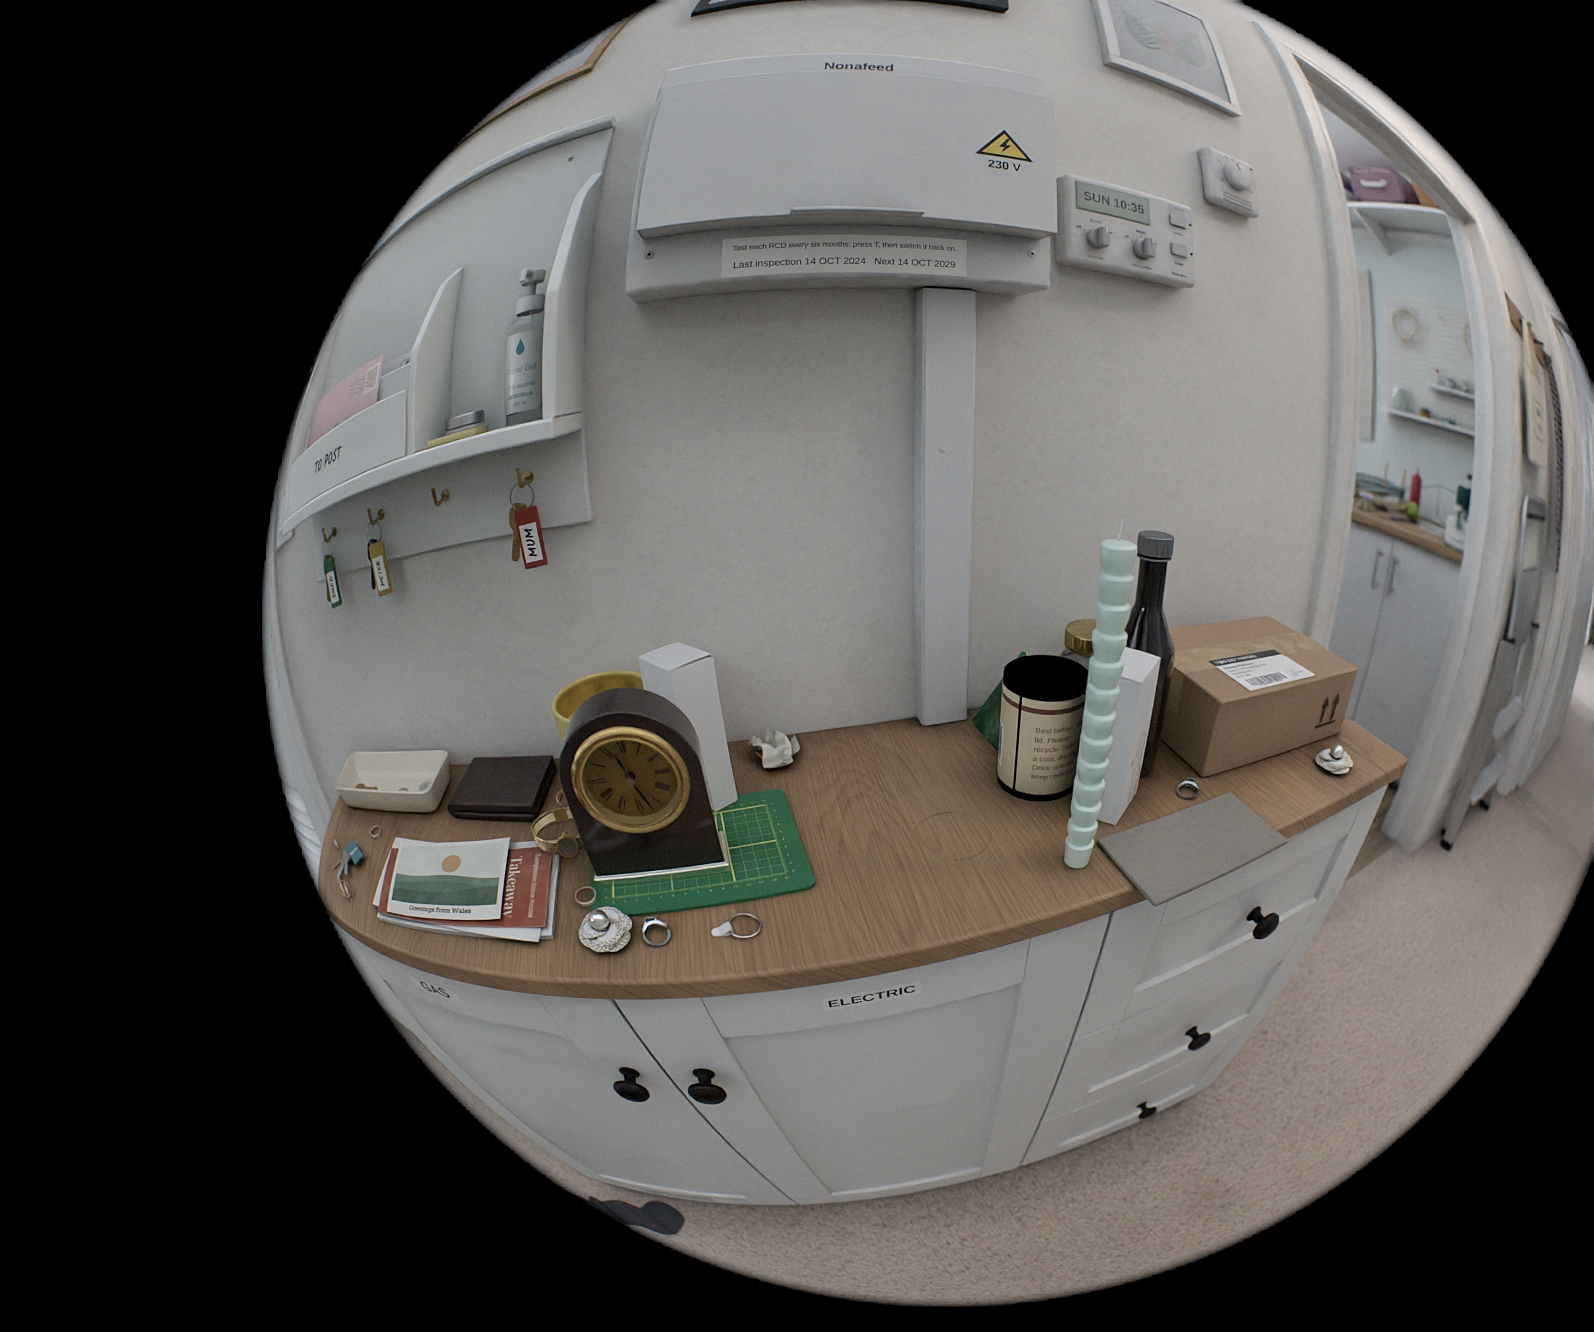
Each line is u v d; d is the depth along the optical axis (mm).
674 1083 394
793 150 359
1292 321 664
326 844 293
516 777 489
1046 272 491
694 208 355
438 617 468
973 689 695
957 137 390
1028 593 675
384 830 376
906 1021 442
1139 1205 629
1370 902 1318
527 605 504
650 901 396
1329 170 575
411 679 471
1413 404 1925
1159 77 468
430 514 424
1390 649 1790
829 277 443
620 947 344
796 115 345
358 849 319
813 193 379
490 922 325
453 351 379
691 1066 385
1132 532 691
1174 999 572
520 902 356
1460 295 1452
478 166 291
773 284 451
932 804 537
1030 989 462
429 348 324
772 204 373
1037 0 397
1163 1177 692
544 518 474
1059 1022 504
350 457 294
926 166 395
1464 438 1694
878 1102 493
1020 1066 523
